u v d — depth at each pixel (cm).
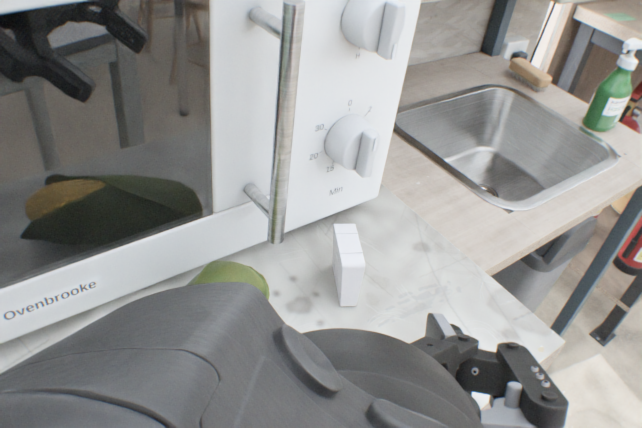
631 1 143.7
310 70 35.1
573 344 158.8
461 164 98.5
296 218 44.0
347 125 39.1
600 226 178.0
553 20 195.5
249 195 37.8
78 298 35.0
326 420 6.2
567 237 123.1
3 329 32.6
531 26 118.1
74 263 33.2
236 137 34.9
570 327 163.9
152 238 35.9
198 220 37.6
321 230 47.4
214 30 29.1
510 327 41.2
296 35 27.2
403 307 41.7
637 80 188.8
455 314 41.7
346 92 38.4
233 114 33.6
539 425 15.0
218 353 5.1
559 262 128.9
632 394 146.4
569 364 152.8
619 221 97.9
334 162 42.5
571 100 98.7
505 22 105.5
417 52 100.7
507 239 65.0
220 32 29.4
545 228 67.5
